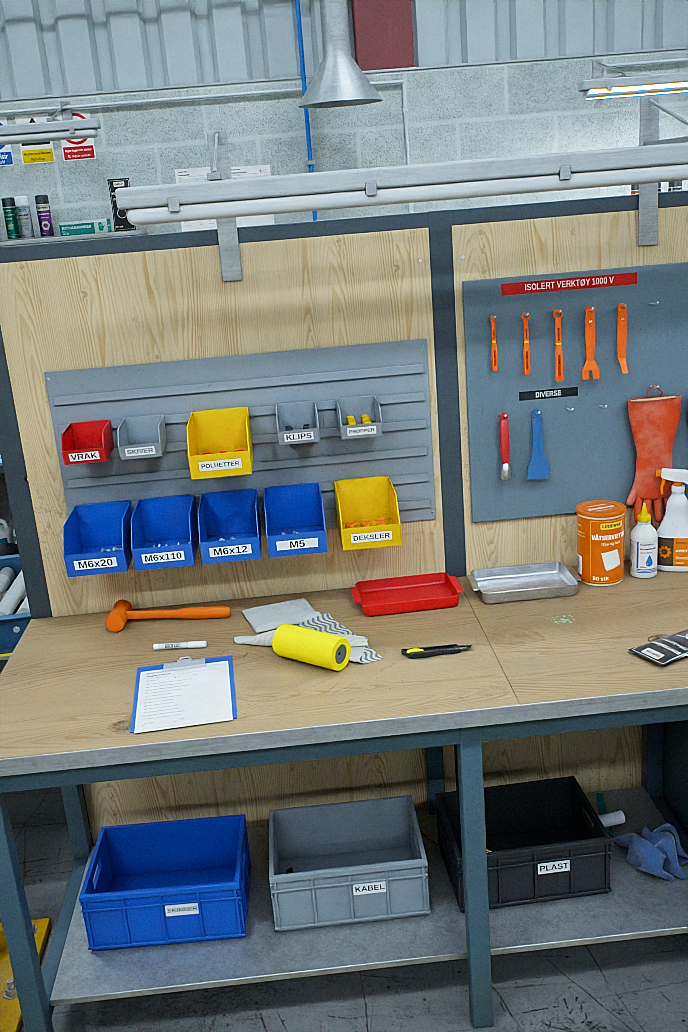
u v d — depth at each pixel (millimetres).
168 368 2651
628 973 2615
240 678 2384
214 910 2563
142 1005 2640
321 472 2765
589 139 5148
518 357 2700
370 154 5096
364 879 2572
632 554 2771
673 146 2187
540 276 2640
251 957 2525
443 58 5091
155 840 2822
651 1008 2501
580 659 2342
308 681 2343
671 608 2571
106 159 5016
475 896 2363
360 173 2158
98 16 4961
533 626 2533
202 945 2579
